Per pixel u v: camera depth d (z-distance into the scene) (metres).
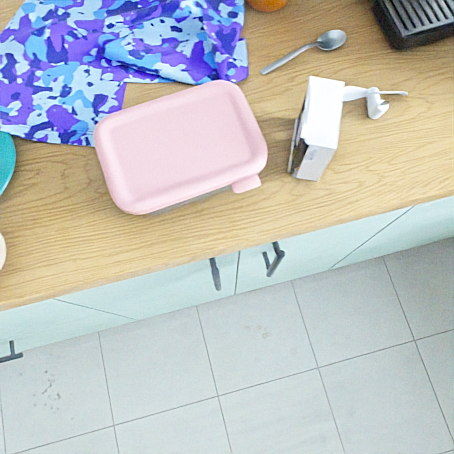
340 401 1.232
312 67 0.515
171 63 0.498
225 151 0.414
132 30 0.528
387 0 0.508
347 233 0.723
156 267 0.454
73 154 0.480
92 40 0.524
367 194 0.465
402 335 1.288
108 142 0.417
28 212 0.459
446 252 1.367
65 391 1.241
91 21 0.505
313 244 0.740
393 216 0.684
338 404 1.230
